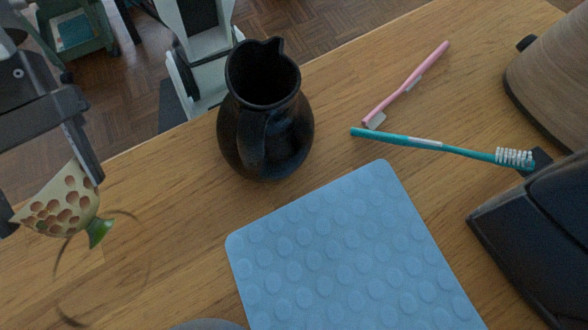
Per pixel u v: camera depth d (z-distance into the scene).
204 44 0.726
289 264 0.365
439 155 0.428
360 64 0.492
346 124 0.447
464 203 0.401
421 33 0.520
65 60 1.498
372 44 0.510
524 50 0.446
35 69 0.283
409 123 0.449
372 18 1.751
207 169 0.417
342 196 0.400
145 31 1.697
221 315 0.346
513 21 0.533
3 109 0.273
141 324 0.341
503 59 0.499
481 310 0.351
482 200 0.402
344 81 0.479
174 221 0.388
